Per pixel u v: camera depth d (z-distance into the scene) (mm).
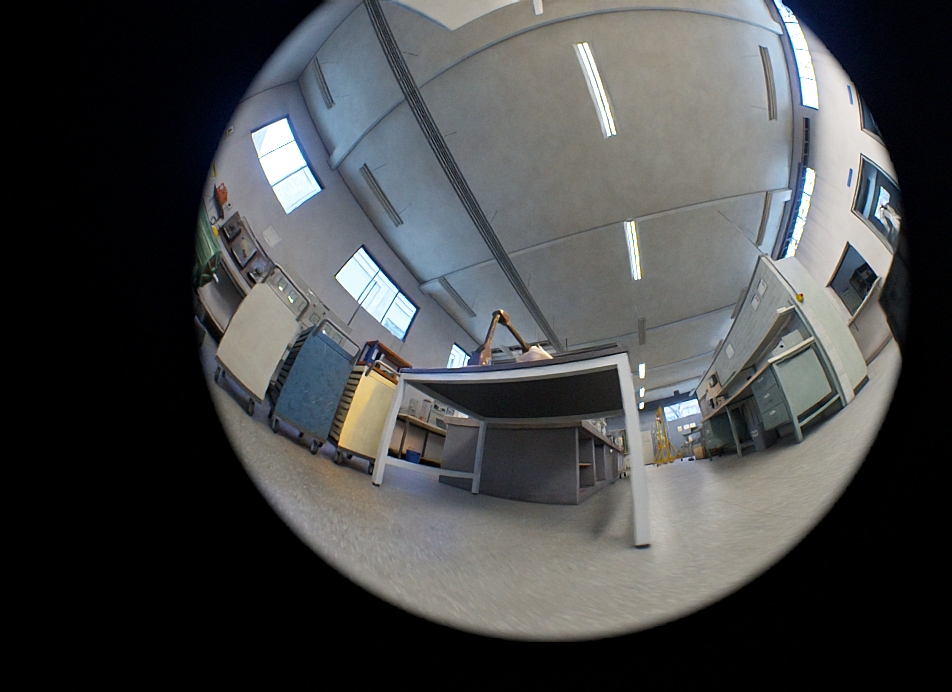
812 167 1803
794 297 1450
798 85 1098
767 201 2567
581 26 1602
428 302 4916
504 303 5177
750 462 1043
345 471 617
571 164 3044
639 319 4678
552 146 2860
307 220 2127
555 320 5586
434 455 3447
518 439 1834
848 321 1486
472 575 182
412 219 3626
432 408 3726
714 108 2147
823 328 1059
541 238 3962
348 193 3003
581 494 1391
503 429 1954
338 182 2745
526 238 3964
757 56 1212
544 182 3251
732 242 3806
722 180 2949
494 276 4600
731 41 1227
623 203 3449
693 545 241
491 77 2125
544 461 1605
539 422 1790
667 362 7482
